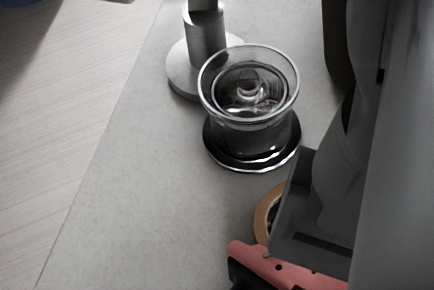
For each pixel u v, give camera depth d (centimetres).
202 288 69.2
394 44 24.5
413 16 24.2
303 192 44.9
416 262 17.2
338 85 81.2
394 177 19.6
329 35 77.3
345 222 43.5
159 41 88.0
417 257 17.3
